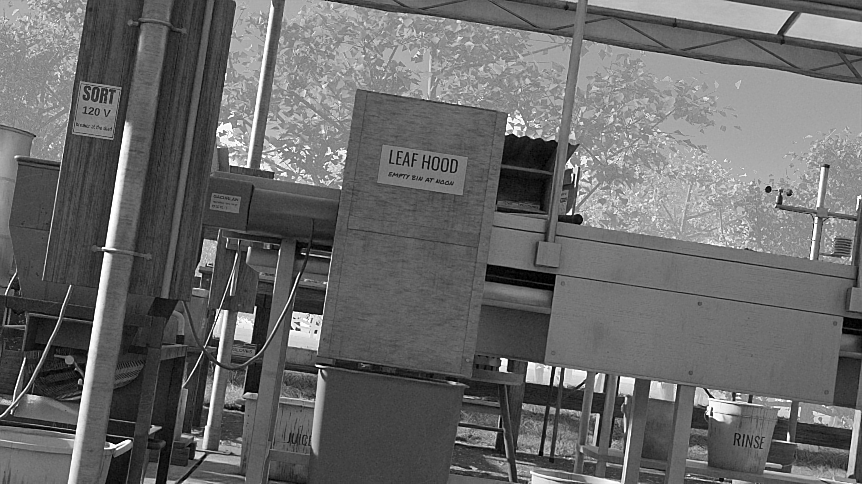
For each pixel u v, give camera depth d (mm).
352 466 3439
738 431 5980
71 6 15080
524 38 14174
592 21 6806
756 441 5984
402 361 3468
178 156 3096
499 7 6825
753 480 5833
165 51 3072
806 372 3799
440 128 3505
